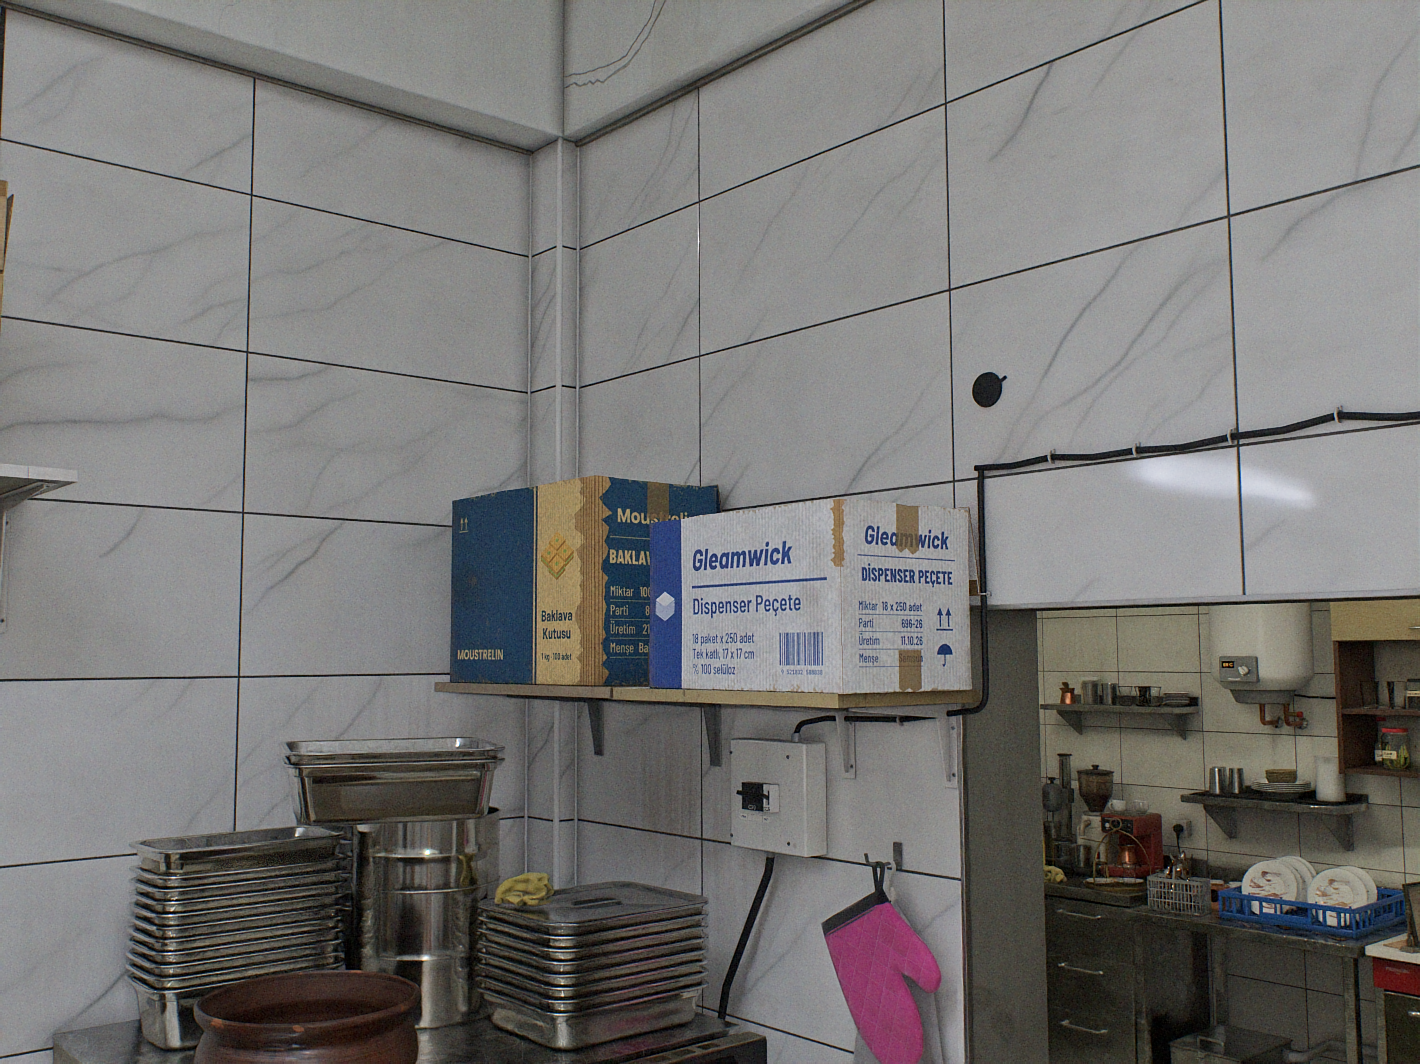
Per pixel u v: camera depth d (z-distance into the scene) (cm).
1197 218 176.9
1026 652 213.9
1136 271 183.4
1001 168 201.9
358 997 202.7
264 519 248.6
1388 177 158.4
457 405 277.1
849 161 226.3
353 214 264.8
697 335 254.5
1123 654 603.5
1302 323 165.3
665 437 260.2
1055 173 194.4
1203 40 177.6
